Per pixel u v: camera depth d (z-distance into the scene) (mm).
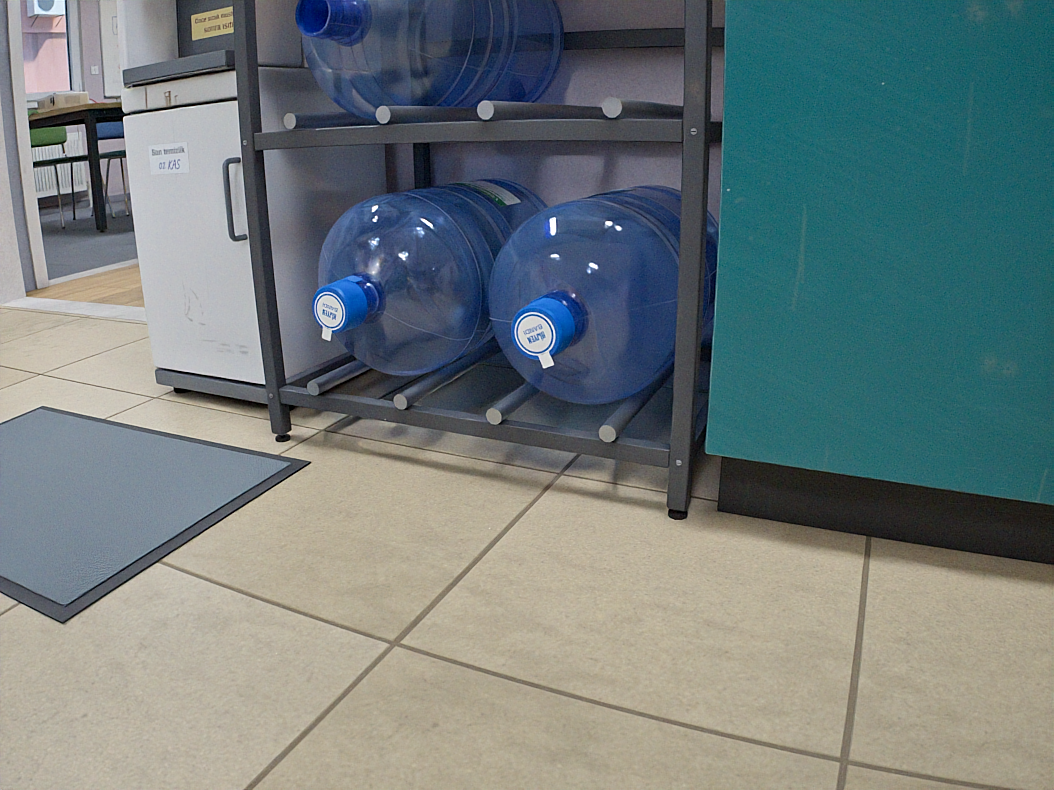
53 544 846
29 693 605
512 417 1249
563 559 842
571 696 635
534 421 1232
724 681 644
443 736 589
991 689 603
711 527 902
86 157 4572
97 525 894
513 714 613
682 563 829
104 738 563
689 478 902
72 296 2330
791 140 703
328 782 539
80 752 545
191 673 651
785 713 601
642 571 816
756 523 907
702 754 564
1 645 665
